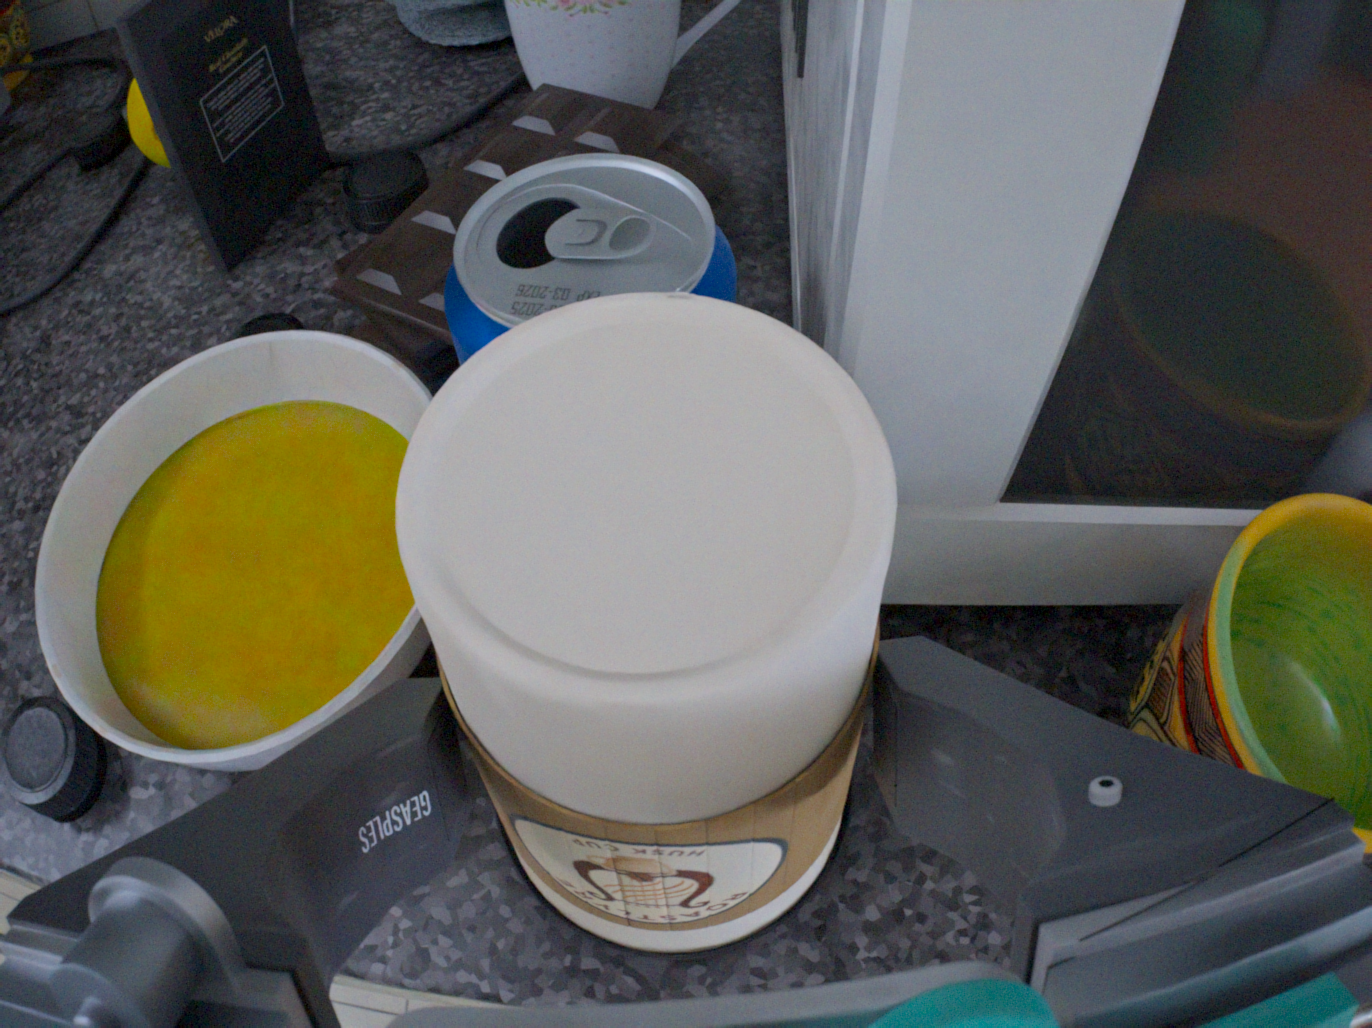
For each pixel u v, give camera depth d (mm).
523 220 201
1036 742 110
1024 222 142
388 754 126
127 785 235
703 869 150
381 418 272
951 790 126
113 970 58
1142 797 93
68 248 383
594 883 162
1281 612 224
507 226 196
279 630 233
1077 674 256
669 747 110
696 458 124
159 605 236
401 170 365
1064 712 117
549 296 179
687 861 145
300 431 271
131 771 237
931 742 129
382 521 252
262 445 268
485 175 311
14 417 320
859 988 56
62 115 470
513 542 116
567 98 331
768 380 132
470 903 222
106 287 363
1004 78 120
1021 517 215
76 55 525
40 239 391
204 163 322
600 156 202
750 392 130
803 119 275
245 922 81
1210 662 169
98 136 412
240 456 266
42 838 221
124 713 212
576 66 367
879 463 120
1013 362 170
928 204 141
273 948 77
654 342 136
